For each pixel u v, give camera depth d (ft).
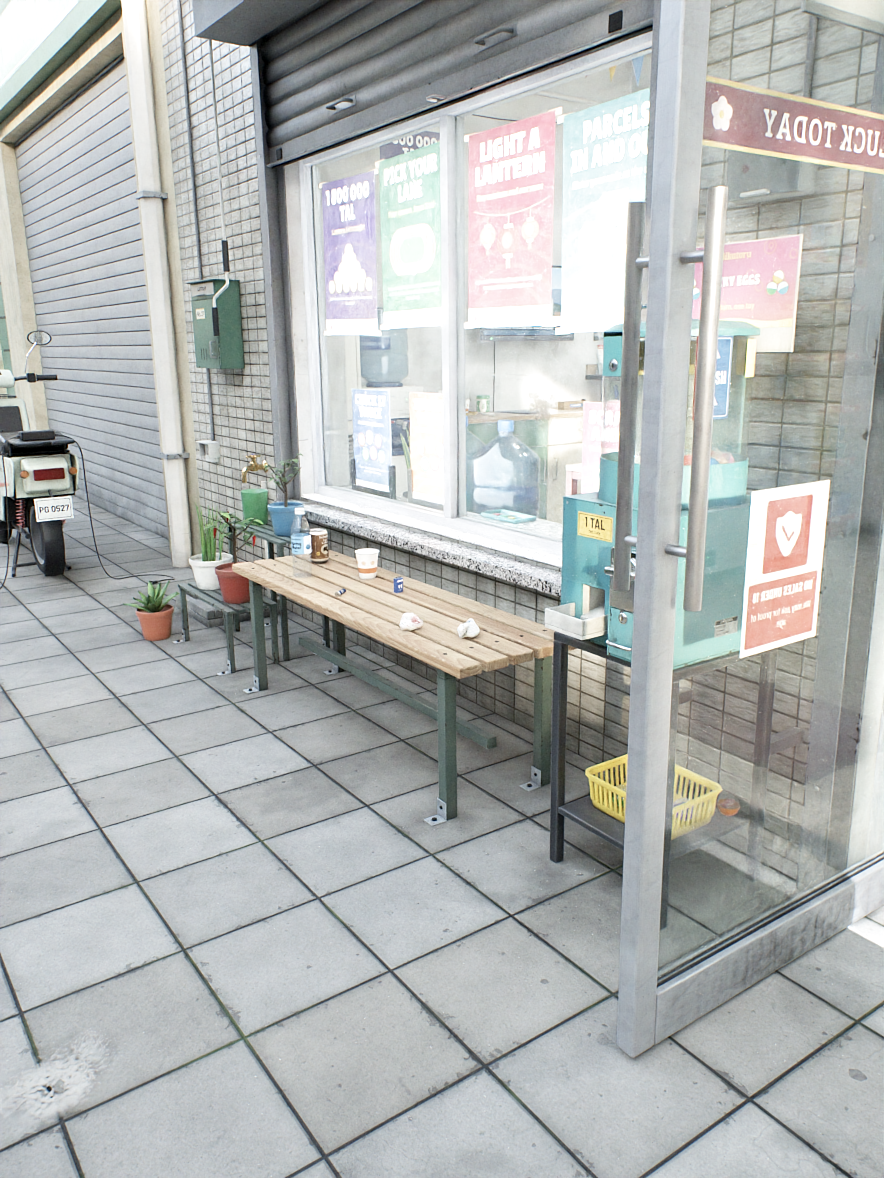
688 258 4.054
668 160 3.984
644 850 4.786
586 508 6.250
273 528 11.691
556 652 6.685
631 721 4.684
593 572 6.289
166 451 16.295
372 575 9.865
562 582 6.570
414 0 9.031
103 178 18.976
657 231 4.087
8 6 20.333
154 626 12.488
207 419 15.484
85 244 20.700
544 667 8.034
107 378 20.902
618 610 5.980
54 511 14.912
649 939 4.961
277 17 10.612
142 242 16.717
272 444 13.557
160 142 15.283
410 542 10.244
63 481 15.027
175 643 12.451
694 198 4.071
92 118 18.959
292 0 10.103
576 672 8.790
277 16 10.581
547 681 8.089
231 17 10.610
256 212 12.828
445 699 7.460
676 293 4.123
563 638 6.598
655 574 4.418
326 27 10.415
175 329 16.050
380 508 11.694
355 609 8.726
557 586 8.324
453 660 7.279
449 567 10.276
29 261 25.083
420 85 9.166
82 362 22.379
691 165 4.021
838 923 6.146
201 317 13.996
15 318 25.984
